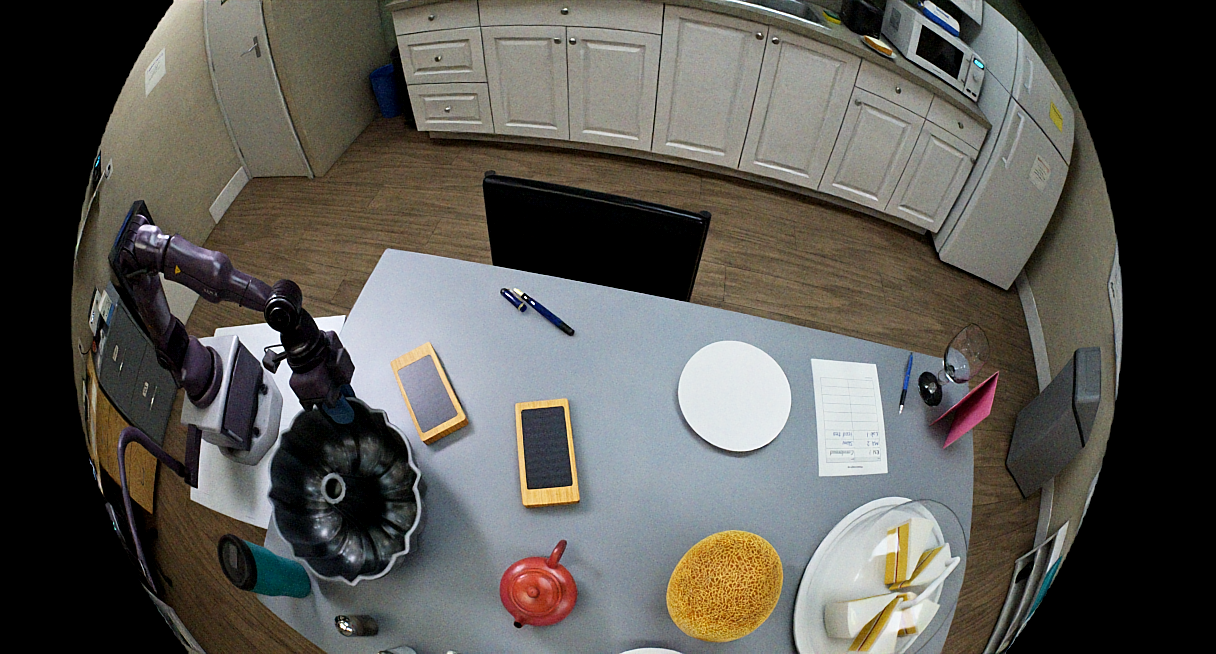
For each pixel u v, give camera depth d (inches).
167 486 41.55
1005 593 29.58
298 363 17.90
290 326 16.97
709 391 26.09
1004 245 58.53
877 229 75.88
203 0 29.79
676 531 21.69
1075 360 30.43
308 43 61.77
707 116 68.57
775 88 60.54
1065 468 31.58
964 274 70.78
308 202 79.54
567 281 30.49
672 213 29.22
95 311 24.04
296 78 63.44
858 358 27.27
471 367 26.92
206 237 76.10
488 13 59.15
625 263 33.13
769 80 59.43
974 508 43.91
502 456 23.94
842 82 54.73
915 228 75.86
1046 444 34.60
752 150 71.55
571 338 28.10
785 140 67.77
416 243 71.73
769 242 72.39
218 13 38.79
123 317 34.10
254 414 27.34
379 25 82.43
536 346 27.77
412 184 80.41
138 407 38.58
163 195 54.07
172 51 30.85
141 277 11.83
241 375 25.98
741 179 81.32
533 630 18.54
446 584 19.68
